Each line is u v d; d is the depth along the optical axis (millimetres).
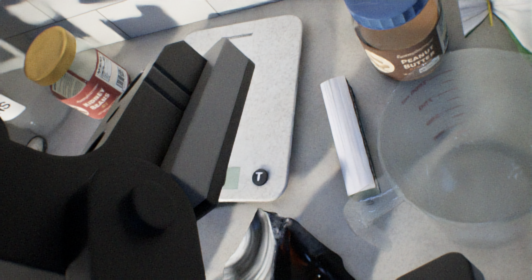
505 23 411
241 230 520
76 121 699
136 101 62
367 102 507
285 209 506
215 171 59
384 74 489
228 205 538
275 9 606
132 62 688
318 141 517
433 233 434
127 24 675
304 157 517
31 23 683
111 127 59
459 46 484
